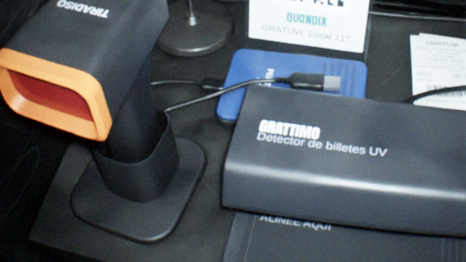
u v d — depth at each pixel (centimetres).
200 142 45.7
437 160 35.1
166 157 40.3
